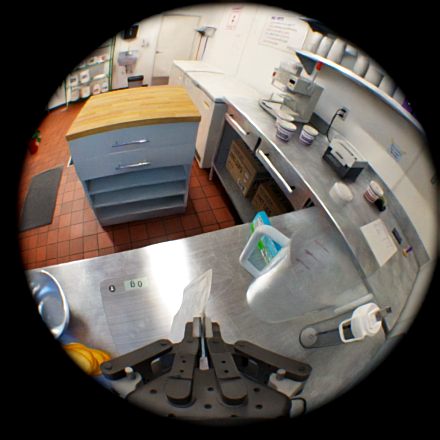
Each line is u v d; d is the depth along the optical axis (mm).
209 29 2195
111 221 1390
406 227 834
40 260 985
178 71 2178
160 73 3341
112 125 753
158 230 1515
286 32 1183
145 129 876
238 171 1639
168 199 1552
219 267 501
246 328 415
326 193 824
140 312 363
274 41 1379
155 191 1370
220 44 2310
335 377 337
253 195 1661
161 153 1047
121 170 1014
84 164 846
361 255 648
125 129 820
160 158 1073
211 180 1995
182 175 1320
